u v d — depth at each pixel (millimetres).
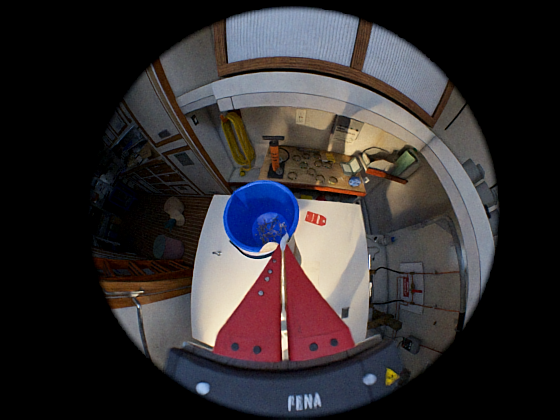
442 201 399
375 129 587
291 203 393
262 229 565
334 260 540
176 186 1093
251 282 470
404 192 783
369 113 235
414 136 238
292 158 789
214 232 555
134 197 1168
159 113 261
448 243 279
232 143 725
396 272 617
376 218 1199
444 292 209
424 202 564
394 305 543
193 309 355
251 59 123
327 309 53
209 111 508
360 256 552
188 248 1104
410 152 547
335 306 438
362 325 380
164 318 229
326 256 547
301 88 205
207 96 284
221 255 509
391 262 730
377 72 119
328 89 198
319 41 83
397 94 146
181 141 515
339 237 593
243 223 466
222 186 988
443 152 170
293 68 155
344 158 846
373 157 807
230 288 444
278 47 103
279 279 76
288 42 91
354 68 129
